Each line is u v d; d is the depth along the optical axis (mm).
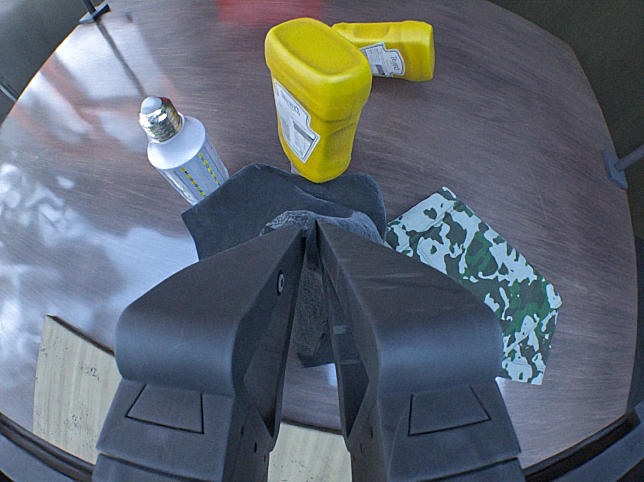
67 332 205
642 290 1014
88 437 177
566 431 194
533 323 225
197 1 365
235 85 298
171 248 243
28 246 238
